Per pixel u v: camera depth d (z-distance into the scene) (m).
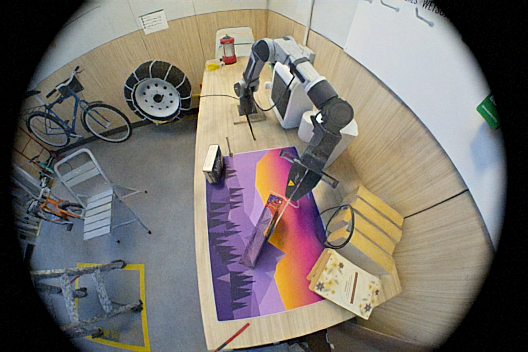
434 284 0.249
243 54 1.265
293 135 0.657
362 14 0.313
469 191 0.184
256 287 0.385
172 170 1.628
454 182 0.217
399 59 0.272
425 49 0.198
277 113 0.679
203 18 1.096
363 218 0.384
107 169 1.645
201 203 0.508
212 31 1.227
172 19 1.027
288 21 0.816
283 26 0.913
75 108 1.120
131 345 0.778
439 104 0.214
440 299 0.221
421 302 0.276
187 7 0.971
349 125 0.453
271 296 0.373
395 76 0.302
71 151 1.846
